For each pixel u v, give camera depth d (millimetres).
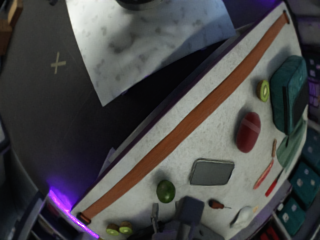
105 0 288
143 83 783
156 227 174
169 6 323
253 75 263
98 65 358
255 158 346
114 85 384
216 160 322
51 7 462
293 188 849
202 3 323
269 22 214
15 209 1162
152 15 329
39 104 703
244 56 247
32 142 783
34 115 717
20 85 590
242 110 288
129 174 303
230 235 523
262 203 475
